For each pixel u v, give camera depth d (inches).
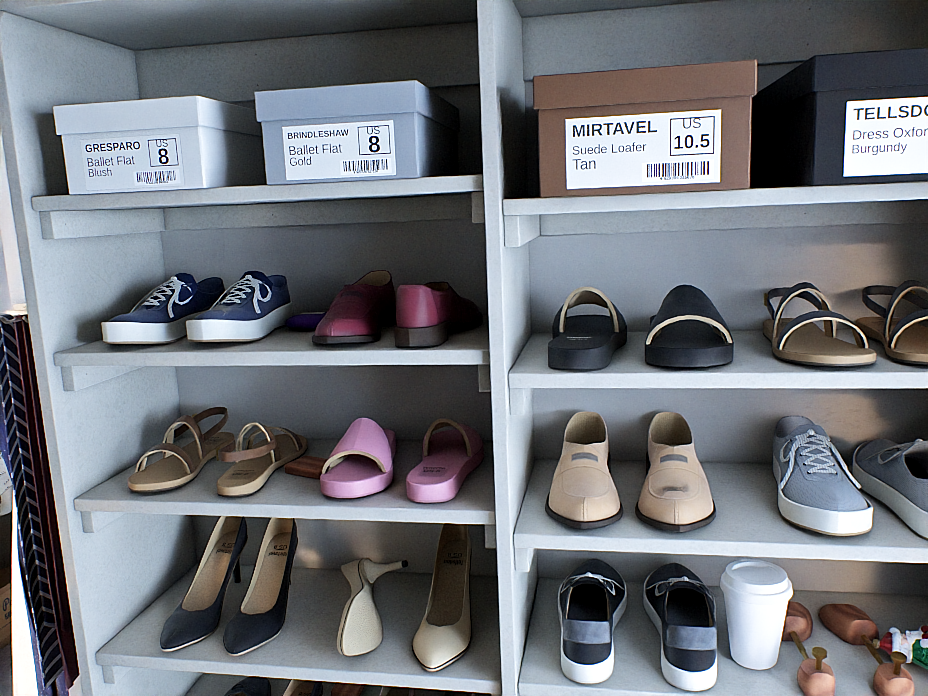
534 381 38.54
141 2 39.45
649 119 33.75
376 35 47.80
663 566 50.23
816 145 32.73
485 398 51.70
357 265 51.55
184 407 55.79
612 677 41.92
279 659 44.94
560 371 38.63
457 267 50.39
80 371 44.24
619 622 47.29
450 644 44.09
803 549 37.73
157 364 42.05
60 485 43.98
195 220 52.14
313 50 48.65
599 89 33.79
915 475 43.97
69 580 45.08
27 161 41.39
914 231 45.24
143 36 46.92
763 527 39.76
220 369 54.73
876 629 43.72
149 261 52.22
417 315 39.23
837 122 32.44
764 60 44.25
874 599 48.67
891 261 45.76
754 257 47.06
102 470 47.27
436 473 42.91
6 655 136.28
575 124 34.39
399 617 48.95
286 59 49.05
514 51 42.61
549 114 34.54
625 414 50.24
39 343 42.51
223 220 51.79
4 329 60.34
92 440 46.39
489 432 52.09
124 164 39.92
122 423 49.23
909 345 38.87
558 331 44.51
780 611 41.08
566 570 52.95
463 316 44.45
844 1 42.99
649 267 48.26
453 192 39.01
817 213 45.25
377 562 55.37
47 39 42.92
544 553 53.01
